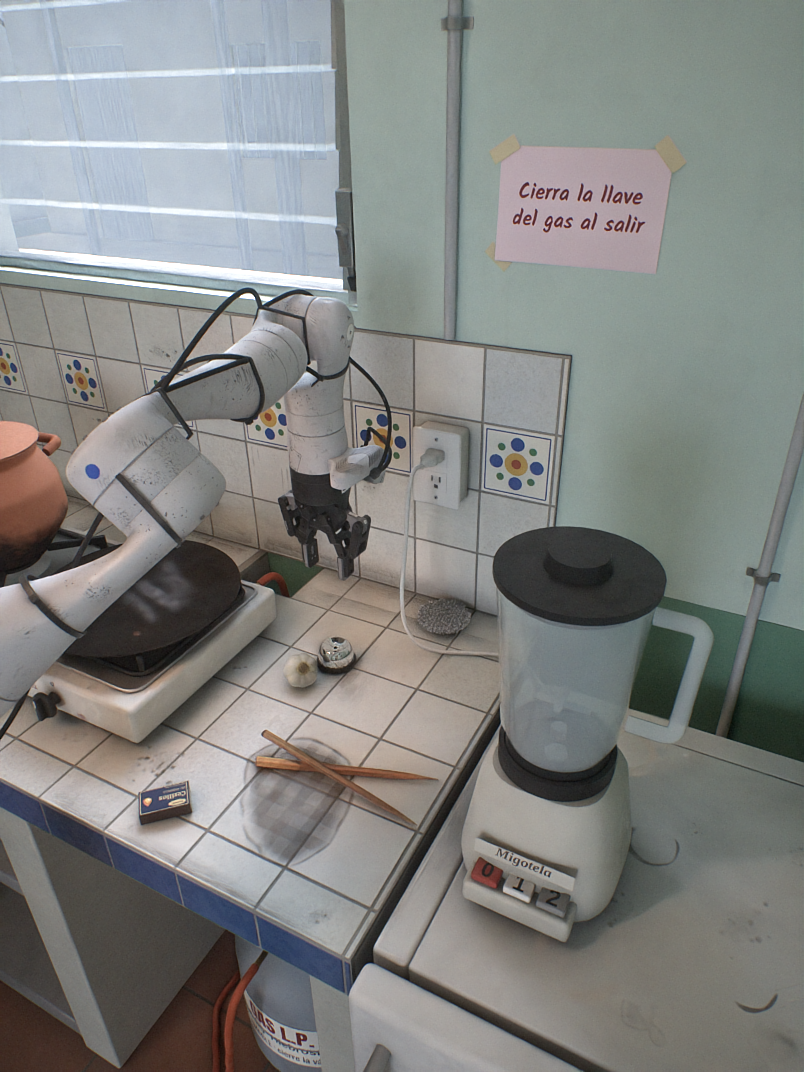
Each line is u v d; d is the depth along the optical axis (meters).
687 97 0.807
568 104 0.862
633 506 1.045
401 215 1.012
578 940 0.752
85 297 1.340
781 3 0.738
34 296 1.399
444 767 0.961
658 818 0.876
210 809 0.910
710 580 1.041
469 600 1.243
